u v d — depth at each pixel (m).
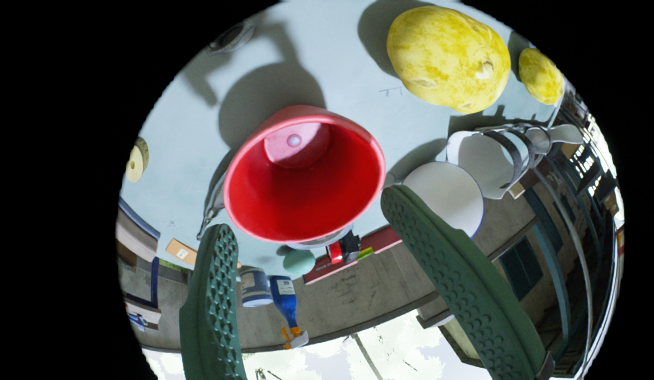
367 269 1.054
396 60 0.057
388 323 11.251
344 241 0.315
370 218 0.346
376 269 1.043
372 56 0.072
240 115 0.074
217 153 0.088
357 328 0.911
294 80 0.073
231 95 0.051
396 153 0.204
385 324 11.262
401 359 9.513
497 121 0.176
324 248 0.385
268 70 0.052
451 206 0.208
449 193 0.207
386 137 0.173
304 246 0.242
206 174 0.096
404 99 0.126
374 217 0.350
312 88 0.088
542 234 0.934
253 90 0.061
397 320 11.461
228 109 0.061
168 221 0.085
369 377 10.118
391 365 9.720
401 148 0.198
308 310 1.018
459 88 0.061
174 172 0.058
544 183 0.480
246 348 0.962
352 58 0.070
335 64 0.072
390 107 0.133
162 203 0.062
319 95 0.097
